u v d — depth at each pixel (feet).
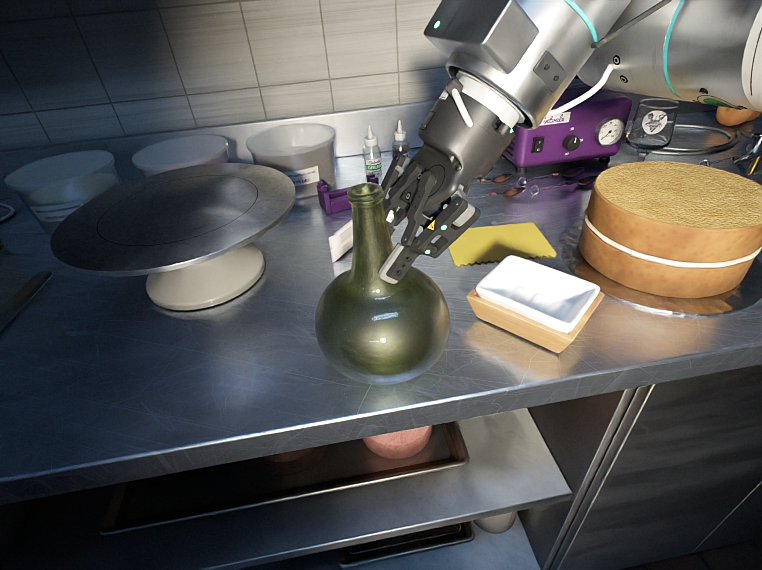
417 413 1.373
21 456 1.301
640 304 1.644
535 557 3.130
